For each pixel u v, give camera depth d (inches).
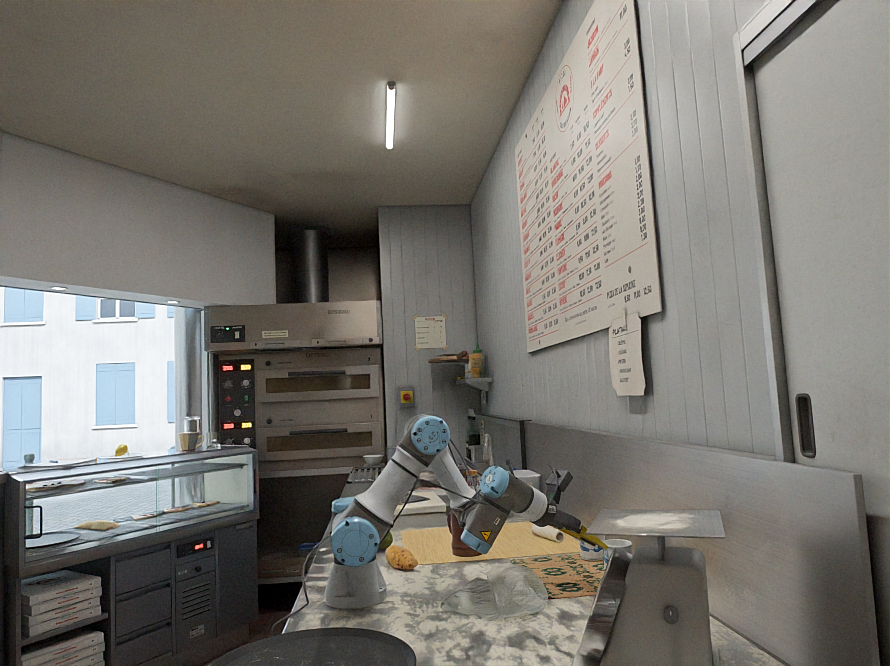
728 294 43.96
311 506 191.60
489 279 138.61
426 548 68.05
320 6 77.26
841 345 32.44
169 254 133.67
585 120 70.80
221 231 146.62
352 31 82.97
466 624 45.08
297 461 154.42
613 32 61.54
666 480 50.73
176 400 151.86
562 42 79.58
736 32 41.60
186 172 130.00
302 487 191.93
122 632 109.22
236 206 151.33
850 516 30.46
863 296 30.80
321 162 128.50
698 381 48.63
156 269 130.57
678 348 51.74
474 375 137.93
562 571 56.67
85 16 76.40
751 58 38.32
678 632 34.18
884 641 30.04
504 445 118.05
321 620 47.28
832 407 33.26
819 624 32.89
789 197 36.13
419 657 39.70
